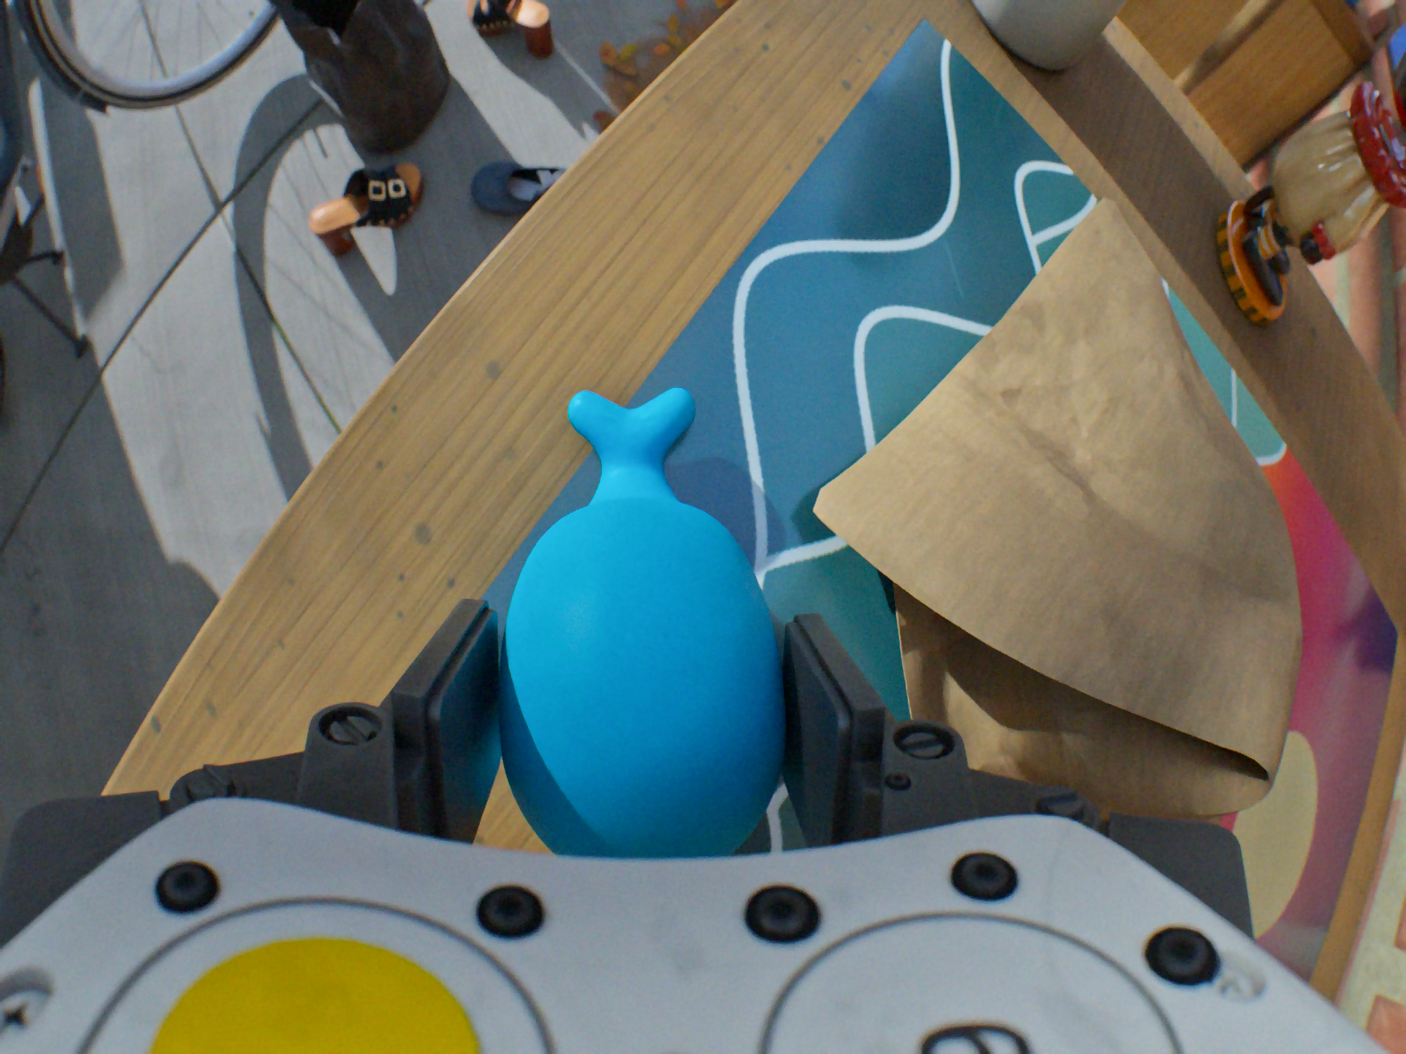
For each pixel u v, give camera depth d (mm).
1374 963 116
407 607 133
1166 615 101
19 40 870
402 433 148
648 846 76
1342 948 131
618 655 86
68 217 818
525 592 99
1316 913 138
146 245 875
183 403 815
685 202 191
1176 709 82
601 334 171
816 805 84
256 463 832
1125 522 138
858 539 143
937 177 216
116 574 660
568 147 1178
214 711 105
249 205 972
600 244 180
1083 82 258
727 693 89
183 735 99
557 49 1249
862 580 163
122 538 687
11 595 525
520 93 1194
